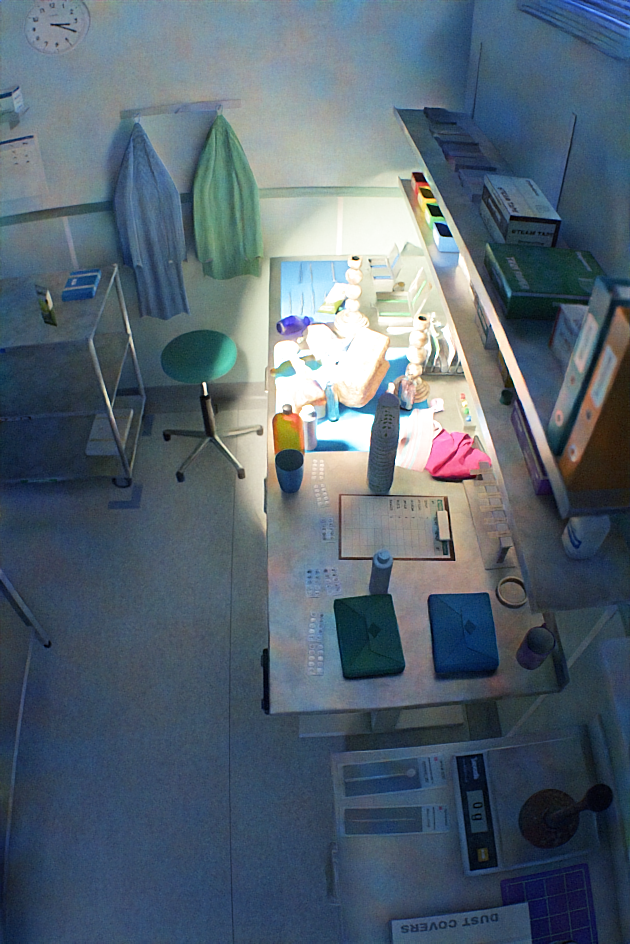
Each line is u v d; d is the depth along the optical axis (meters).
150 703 2.365
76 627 2.563
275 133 2.331
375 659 1.517
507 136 1.831
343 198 2.587
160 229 2.560
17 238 2.572
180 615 2.622
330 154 2.420
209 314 3.024
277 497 1.881
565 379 0.961
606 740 1.356
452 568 1.733
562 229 1.532
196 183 2.398
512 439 1.491
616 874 1.180
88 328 2.347
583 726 1.450
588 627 1.508
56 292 2.524
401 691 1.506
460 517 1.843
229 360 2.718
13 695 2.145
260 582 2.734
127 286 2.855
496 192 1.417
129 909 1.831
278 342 2.339
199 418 3.355
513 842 1.211
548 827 1.192
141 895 1.871
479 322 1.735
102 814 2.061
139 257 2.655
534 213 1.351
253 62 2.079
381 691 1.506
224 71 2.098
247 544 2.857
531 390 1.127
